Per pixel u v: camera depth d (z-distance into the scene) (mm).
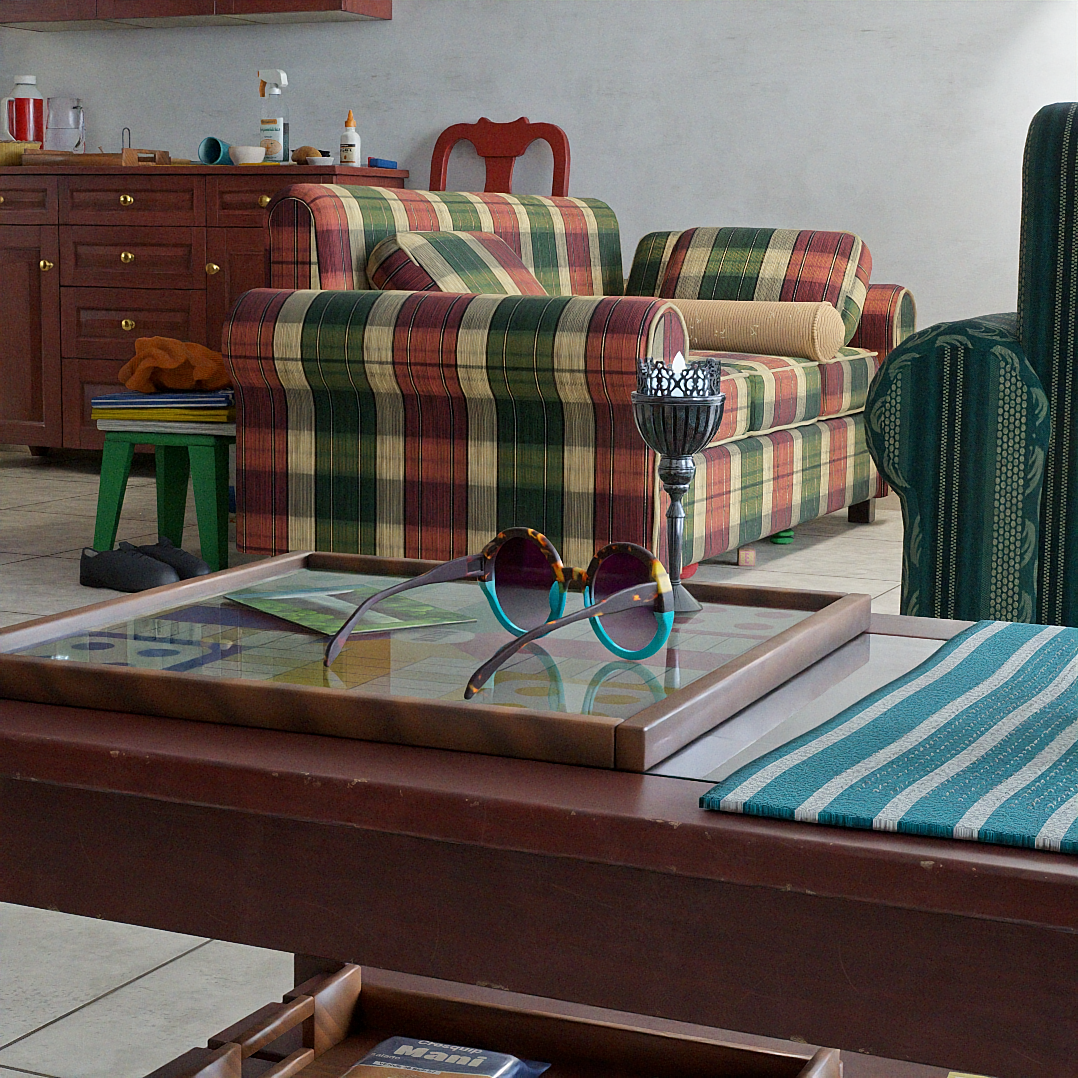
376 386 3963
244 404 4114
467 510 3937
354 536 4046
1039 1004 888
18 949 2069
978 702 1146
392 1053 1334
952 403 2385
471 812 957
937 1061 910
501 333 3817
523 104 5806
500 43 5814
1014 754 1032
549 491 3862
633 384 3727
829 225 5486
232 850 1052
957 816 910
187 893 1066
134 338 5965
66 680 1122
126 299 5952
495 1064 1318
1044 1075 891
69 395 6073
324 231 4116
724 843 907
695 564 4346
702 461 4053
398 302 3940
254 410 4106
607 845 931
